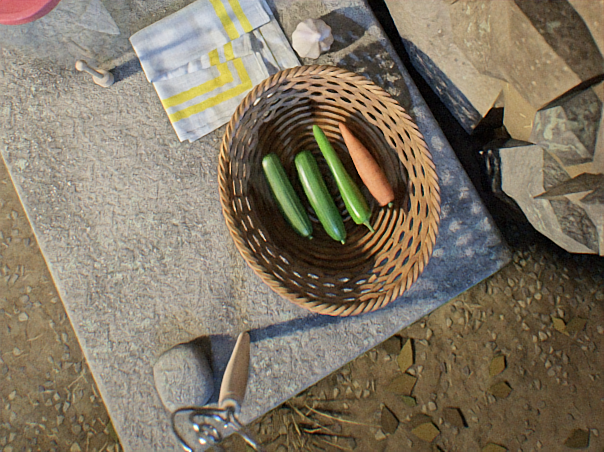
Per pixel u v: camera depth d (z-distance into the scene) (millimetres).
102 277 739
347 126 781
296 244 747
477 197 772
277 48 808
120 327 726
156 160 773
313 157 753
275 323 731
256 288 740
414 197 745
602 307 1266
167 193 764
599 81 529
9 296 1247
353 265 744
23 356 1221
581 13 465
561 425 1212
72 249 746
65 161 770
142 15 817
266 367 720
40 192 761
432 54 784
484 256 754
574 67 484
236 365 585
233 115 730
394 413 1211
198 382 689
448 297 743
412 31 791
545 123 566
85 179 766
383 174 747
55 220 753
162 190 764
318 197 730
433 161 780
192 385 687
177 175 769
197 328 728
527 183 704
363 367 1229
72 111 785
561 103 556
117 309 731
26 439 1187
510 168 739
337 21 821
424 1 761
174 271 742
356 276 727
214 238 752
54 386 1210
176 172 770
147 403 708
